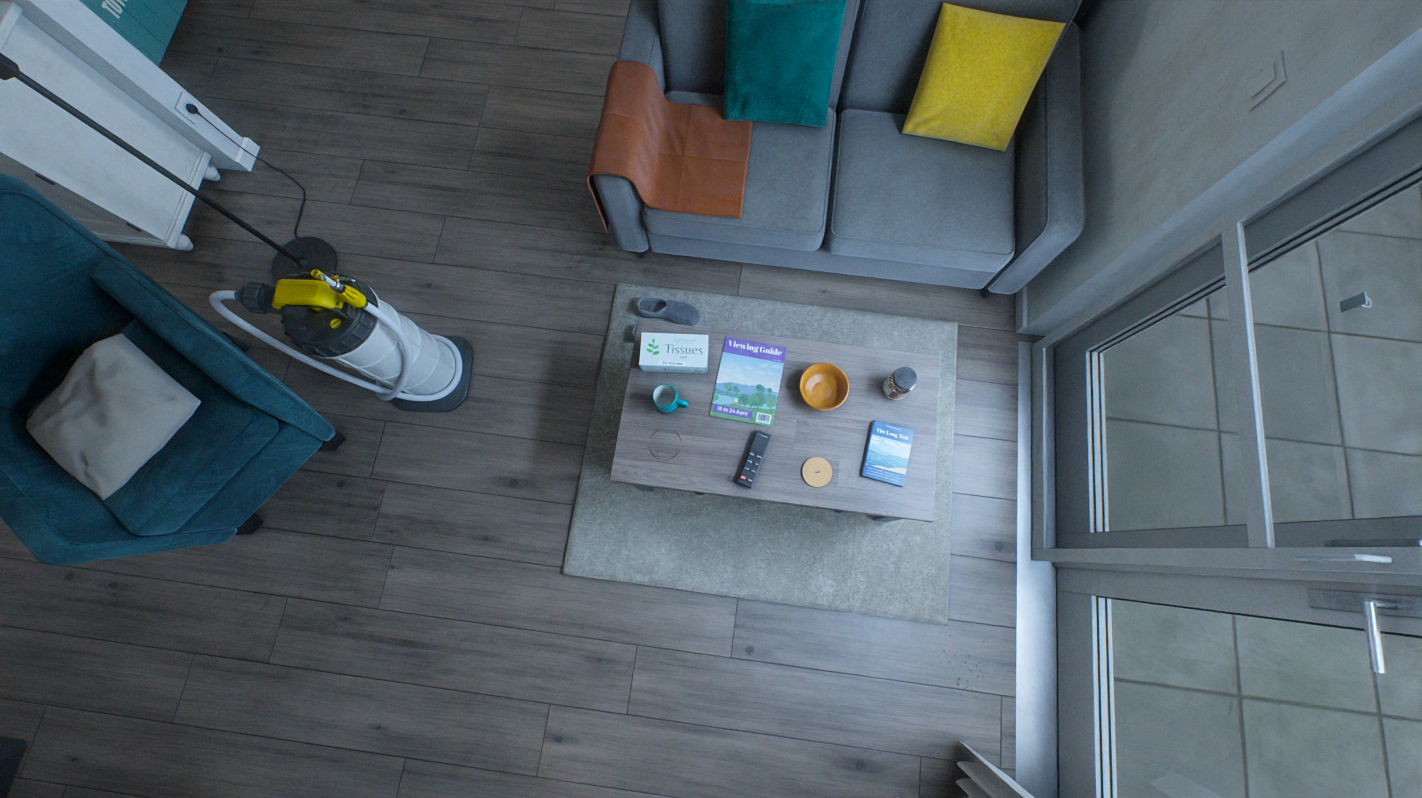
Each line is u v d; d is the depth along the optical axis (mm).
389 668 1985
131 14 2412
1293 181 1199
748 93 1868
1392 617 1001
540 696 1962
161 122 2186
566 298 2319
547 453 2166
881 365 1767
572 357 2258
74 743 1931
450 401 2195
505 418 2199
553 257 2363
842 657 1989
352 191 2441
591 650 1997
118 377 1587
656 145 1935
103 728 1942
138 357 1678
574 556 2061
